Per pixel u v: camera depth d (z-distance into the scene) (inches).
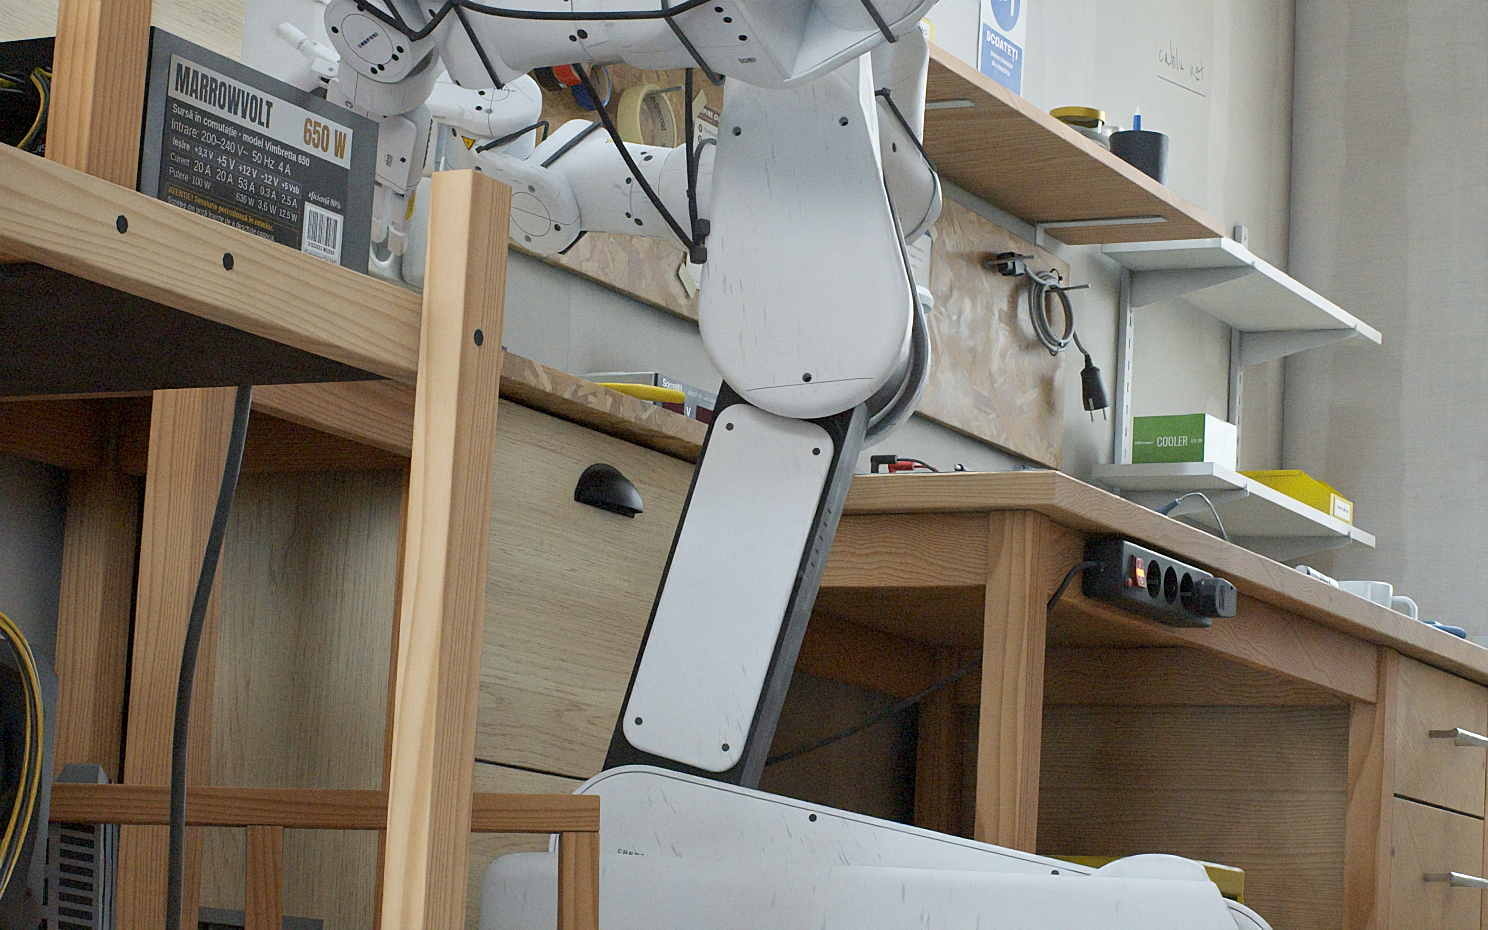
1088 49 212.95
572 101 159.94
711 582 111.77
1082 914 101.05
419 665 59.53
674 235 123.04
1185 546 150.74
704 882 102.44
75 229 52.89
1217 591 151.40
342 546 125.30
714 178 111.72
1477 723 190.17
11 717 56.95
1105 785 184.49
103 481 127.97
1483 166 236.92
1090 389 205.52
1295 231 242.04
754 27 101.05
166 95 57.81
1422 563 234.59
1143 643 181.74
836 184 111.06
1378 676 177.19
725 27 101.07
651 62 103.32
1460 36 239.00
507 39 104.73
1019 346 201.25
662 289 166.58
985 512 141.51
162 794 79.60
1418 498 235.39
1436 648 180.15
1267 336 231.55
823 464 111.93
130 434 128.15
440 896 59.22
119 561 128.24
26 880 56.78
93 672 126.88
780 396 110.28
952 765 186.93
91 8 54.78
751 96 111.80
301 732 124.86
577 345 161.49
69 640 127.55
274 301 57.09
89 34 54.72
